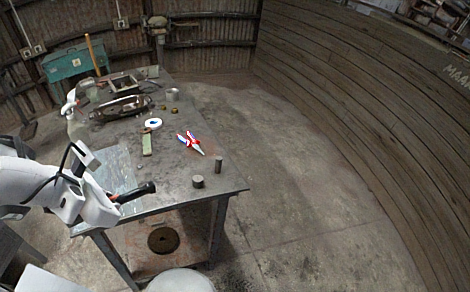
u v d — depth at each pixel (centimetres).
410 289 149.0
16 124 244.7
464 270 102.3
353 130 166.7
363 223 171.1
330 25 113.5
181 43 212.8
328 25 115.2
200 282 104.6
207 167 80.7
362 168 178.9
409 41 68.6
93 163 36.1
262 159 195.1
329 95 170.3
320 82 170.6
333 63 140.3
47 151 215.4
